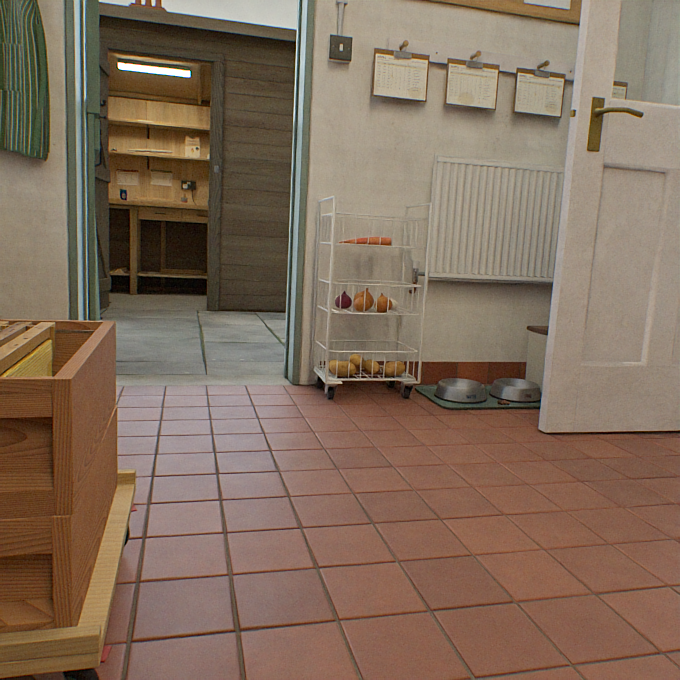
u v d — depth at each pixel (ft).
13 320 3.367
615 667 2.862
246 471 5.051
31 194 7.114
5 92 6.818
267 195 16.020
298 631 3.004
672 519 4.549
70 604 2.213
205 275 20.563
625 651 2.985
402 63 7.761
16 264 7.194
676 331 6.702
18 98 6.762
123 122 19.643
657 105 6.180
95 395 2.710
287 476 4.991
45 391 2.084
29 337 2.892
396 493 4.762
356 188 8.027
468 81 8.007
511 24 8.183
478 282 8.664
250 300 16.345
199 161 20.587
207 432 6.019
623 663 2.894
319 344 8.244
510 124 8.411
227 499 4.498
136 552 3.671
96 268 8.751
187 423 6.273
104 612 2.435
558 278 6.301
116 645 2.832
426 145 8.169
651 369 6.652
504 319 8.857
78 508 2.320
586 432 6.711
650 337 6.588
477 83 8.041
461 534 4.129
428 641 2.981
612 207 6.305
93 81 7.700
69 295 7.409
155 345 10.647
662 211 6.403
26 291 7.266
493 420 6.996
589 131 6.048
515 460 5.673
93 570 2.733
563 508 4.648
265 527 4.081
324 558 3.717
